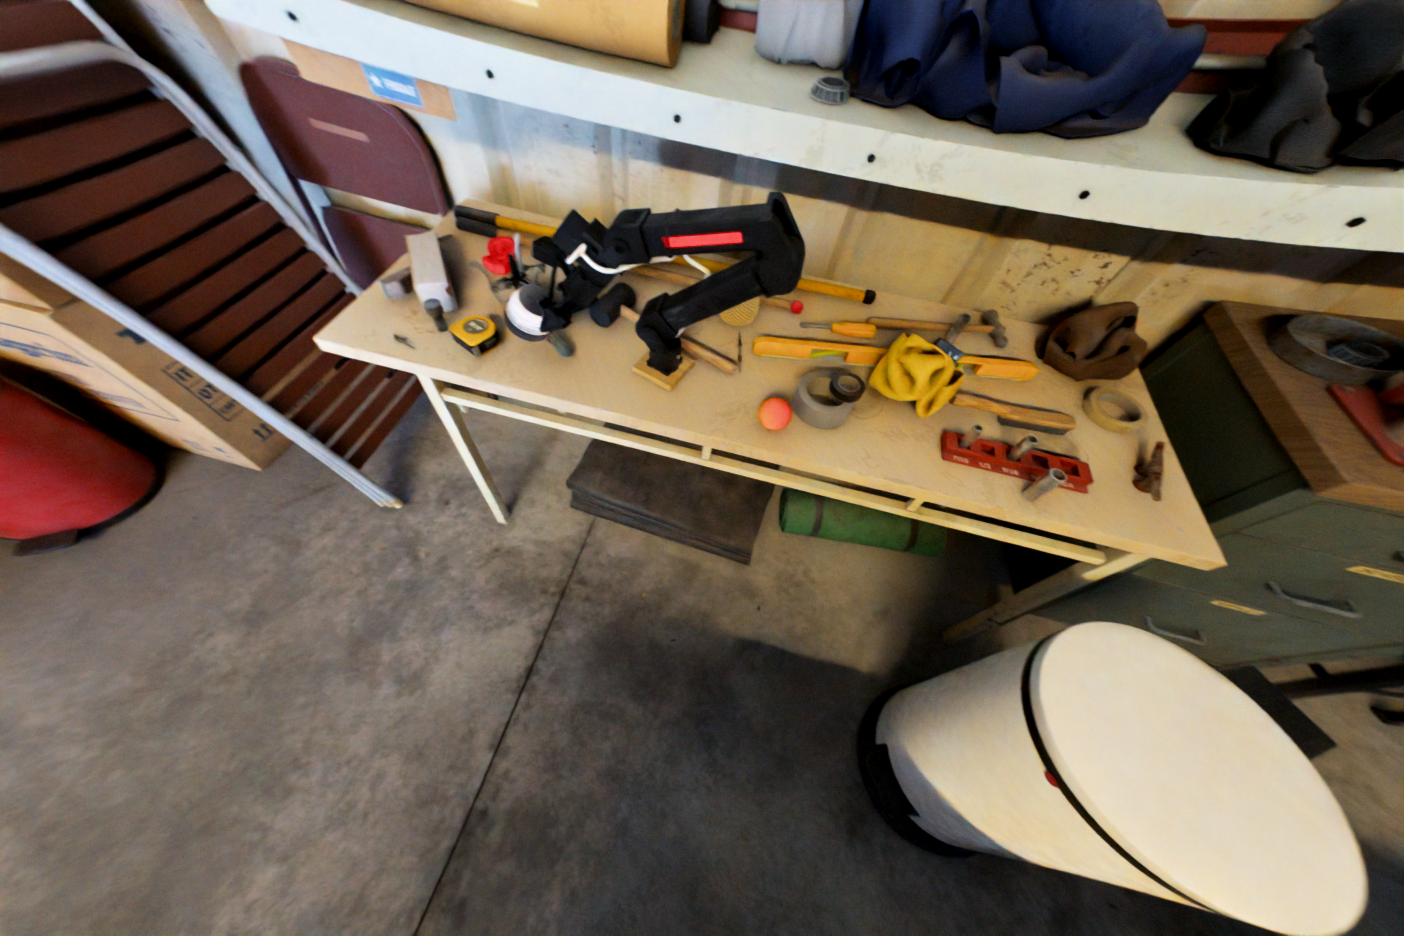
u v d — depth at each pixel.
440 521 1.581
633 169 1.179
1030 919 1.175
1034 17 0.710
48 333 1.184
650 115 0.774
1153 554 0.876
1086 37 0.679
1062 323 1.089
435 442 1.752
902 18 0.684
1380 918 1.279
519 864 1.132
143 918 1.074
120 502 1.483
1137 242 1.070
